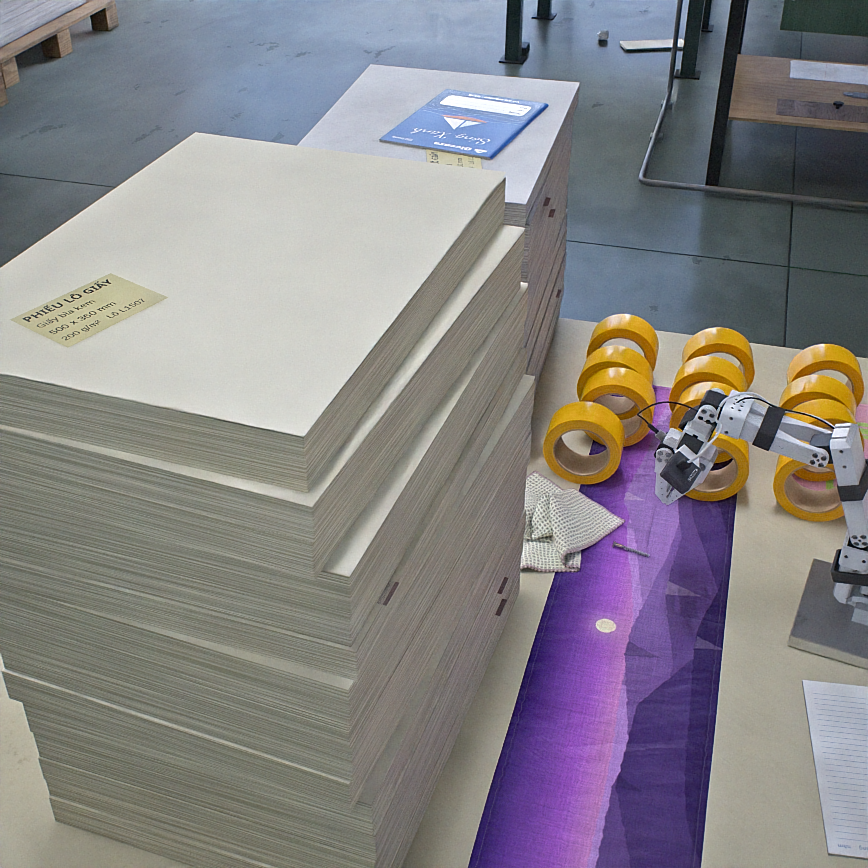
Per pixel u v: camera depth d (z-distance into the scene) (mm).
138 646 1008
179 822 1150
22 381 888
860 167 4703
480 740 1315
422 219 1118
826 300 3776
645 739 1316
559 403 1884
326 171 1215
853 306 3744
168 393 867
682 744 1310
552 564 1556
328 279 1018
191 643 978
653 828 1218
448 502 1109
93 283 1010
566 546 1556
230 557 915
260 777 1040
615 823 1223
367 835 1052
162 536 916
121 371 893
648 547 1588
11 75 5479
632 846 1200
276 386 876
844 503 1362
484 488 1207
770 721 1339
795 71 4836
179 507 892
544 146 1661
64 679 1078
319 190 1176
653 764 1287
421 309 1025
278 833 1095
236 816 1106
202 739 1042
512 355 1274
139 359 907
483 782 1267
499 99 1811
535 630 1459
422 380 1011
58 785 1189
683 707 1355
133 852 1194
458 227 1103
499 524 1315
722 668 1407
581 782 1266
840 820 1224
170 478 877
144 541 939
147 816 1164
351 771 991
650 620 1473
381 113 1769
